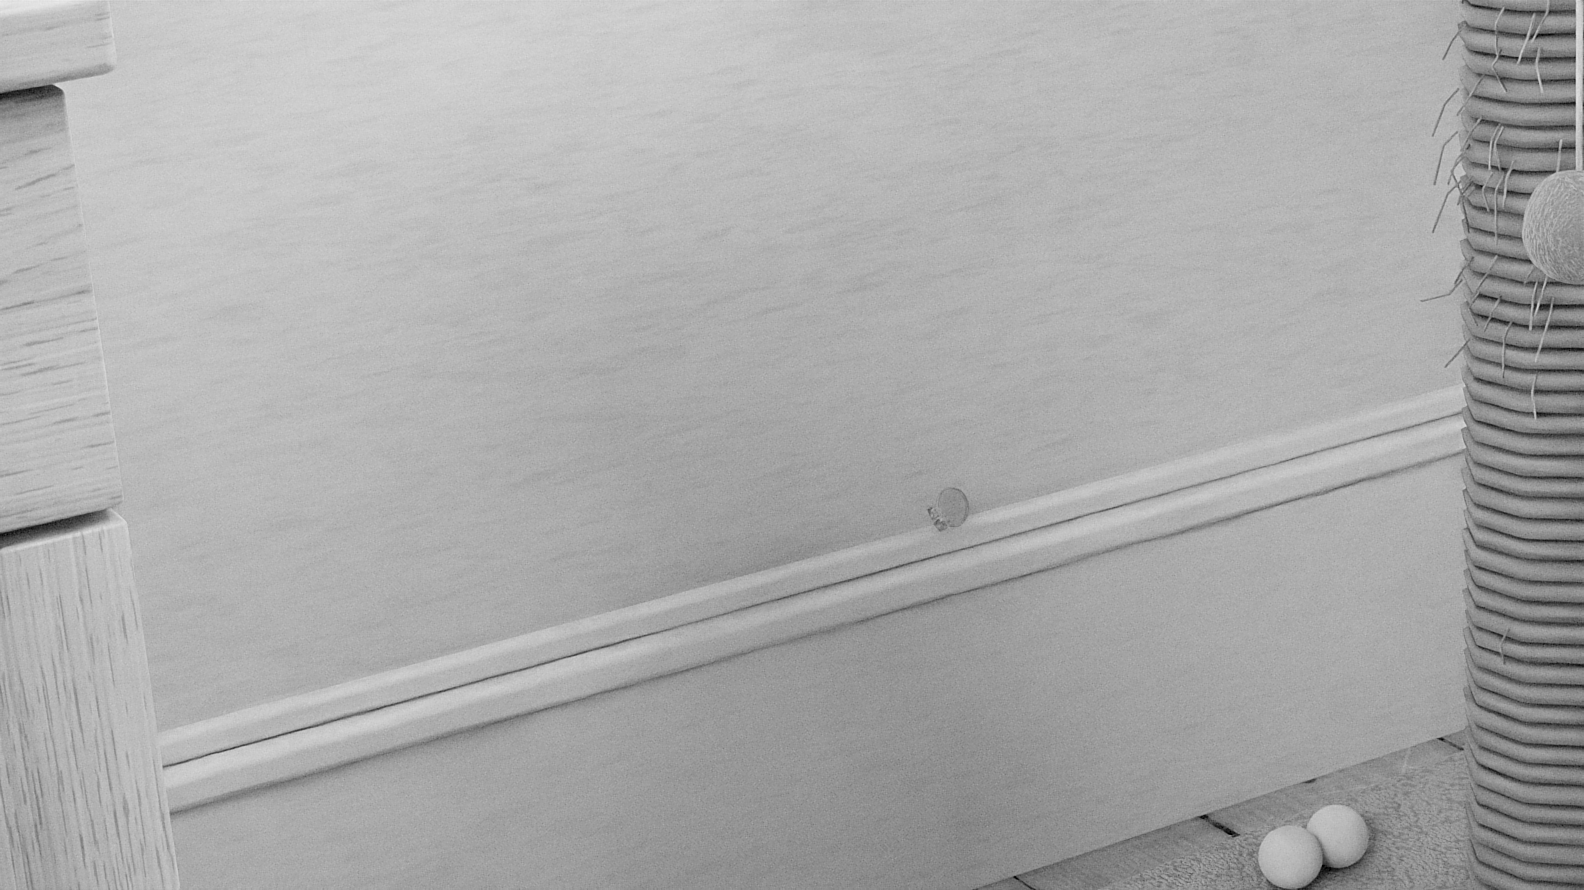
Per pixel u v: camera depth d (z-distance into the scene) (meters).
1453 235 1.725
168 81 1.367
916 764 1.619
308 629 1.460
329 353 1.432
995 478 1.621
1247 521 1.683
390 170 1.425
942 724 1.621
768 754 1.575
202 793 1.430
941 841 1.638
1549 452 1.396
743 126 1.504
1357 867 1.587
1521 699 1.436
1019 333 1.607
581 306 1.486
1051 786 1.663
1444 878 1.570
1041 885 1.655
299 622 1.457
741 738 1.565
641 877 1.557
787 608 1.557
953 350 1.590
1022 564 1.614
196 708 1.443
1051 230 1.601
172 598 1.425
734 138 1.503
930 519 1.608
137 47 1.357
